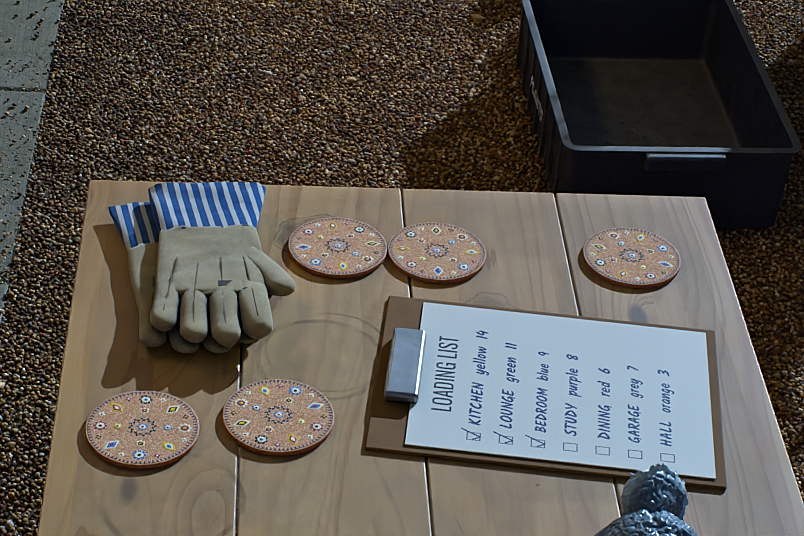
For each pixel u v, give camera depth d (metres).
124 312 1.816
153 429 1.674
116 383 1.730
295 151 3.494
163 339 1.766
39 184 3.352
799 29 3.997
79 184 3.360
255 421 1.691
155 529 1.580
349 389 1.744
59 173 3.374
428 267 1.899
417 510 1.619
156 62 3.715
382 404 1.723
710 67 3.791
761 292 3.218
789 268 3.282
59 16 3.834
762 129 3.452
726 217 3.348
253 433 1.678
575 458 1.678
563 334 1.822
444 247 1.928
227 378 1.745
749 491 1.666
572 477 1.666
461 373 1.764
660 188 3.298
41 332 3.014
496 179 3.449
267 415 1.699
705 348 1.819
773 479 1.681
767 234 3.372
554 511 1.629
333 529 1.594
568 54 3.805
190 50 3.764
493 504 1.631
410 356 1.763
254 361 1.768
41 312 3.056
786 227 3.386
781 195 3.335
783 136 3.335
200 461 1.652
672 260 1.936
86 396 1.712
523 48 3.708
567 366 1.783
